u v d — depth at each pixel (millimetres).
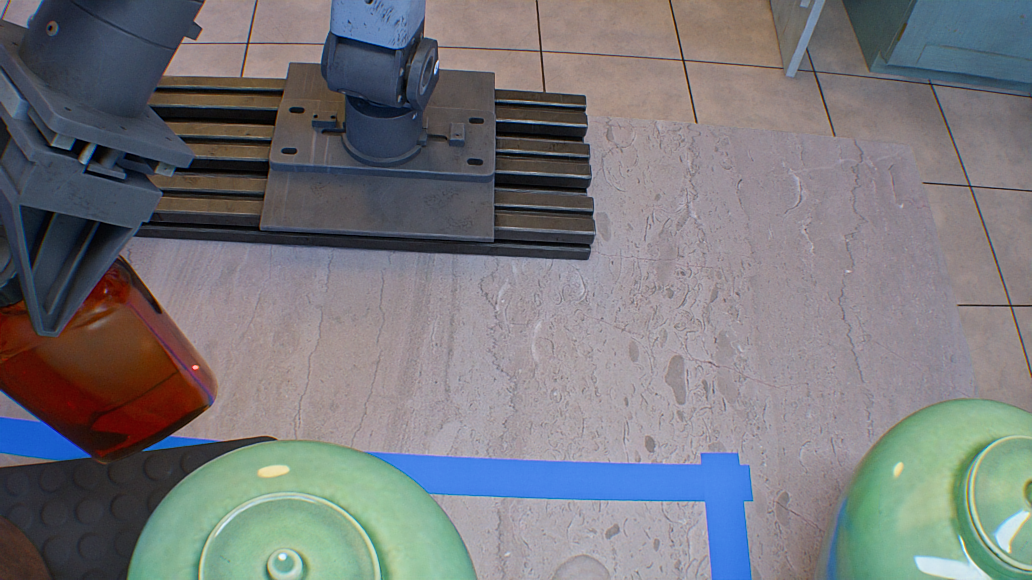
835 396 837
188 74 1960
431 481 755
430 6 2143
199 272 835
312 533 483
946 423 598
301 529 483
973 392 854
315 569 469
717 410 818
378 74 744
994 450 561
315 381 791
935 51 2066
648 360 838
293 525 484
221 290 828
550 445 784
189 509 508
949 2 1956
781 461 797
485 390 805
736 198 948
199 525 500
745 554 748
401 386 798
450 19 2126
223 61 1989
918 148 2082
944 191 2019
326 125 864
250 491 514
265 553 470
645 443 794
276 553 460
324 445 553
